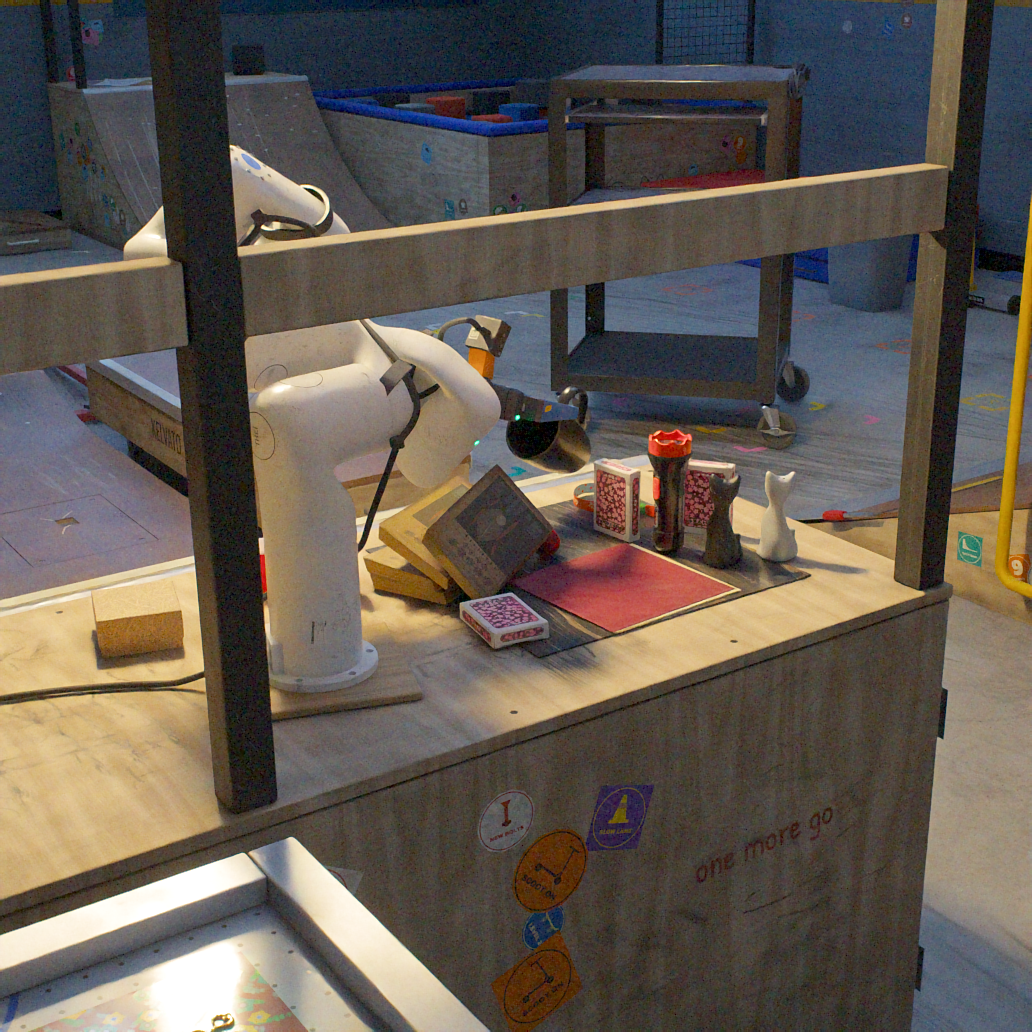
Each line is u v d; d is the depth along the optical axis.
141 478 4.117
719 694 1.683
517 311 6.360
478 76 9.565
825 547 1.977
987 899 2.454
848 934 1.937
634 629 1.749
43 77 8.117
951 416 1.784
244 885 1.106
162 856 1.344
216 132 1.199
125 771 1.461
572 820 1.611
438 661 1.677
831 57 7.576
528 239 1.393
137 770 1.463
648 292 6.674
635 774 1.644
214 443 1.271
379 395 1.562
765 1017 1.889
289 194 1.686
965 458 4.517
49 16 7.980
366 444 1.564
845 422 4.863
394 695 1.582
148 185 7.593
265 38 8.734
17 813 1.393
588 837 1.631
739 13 8.040
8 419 4.532
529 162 7.346
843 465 4.469
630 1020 1.750
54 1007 1.013
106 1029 0.991
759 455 4.563
